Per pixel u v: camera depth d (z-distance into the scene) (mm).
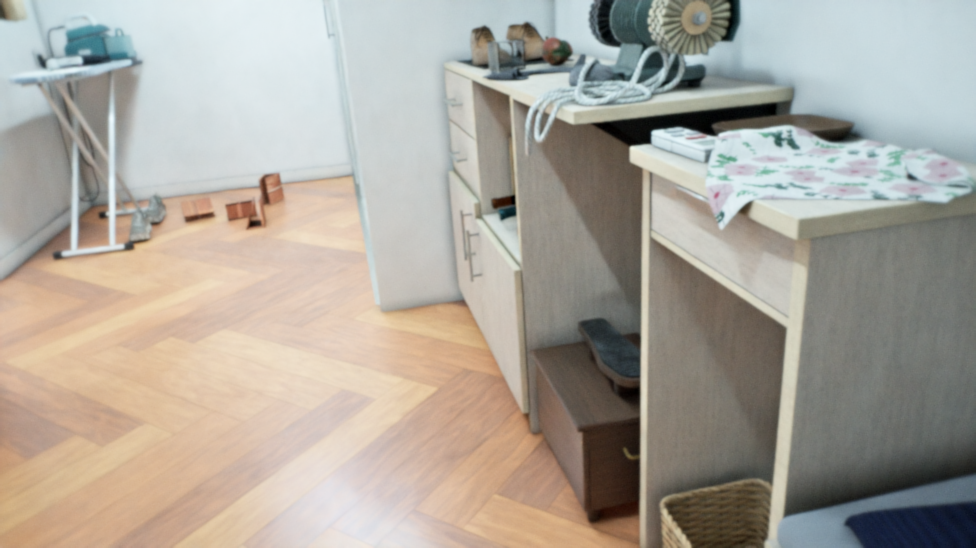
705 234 986
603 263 1709
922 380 859
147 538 1570
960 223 790
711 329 1259
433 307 2659
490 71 1838
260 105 4658
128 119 4520
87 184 4601
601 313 1756
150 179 4671
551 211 1634
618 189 1651
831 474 881
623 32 1320
